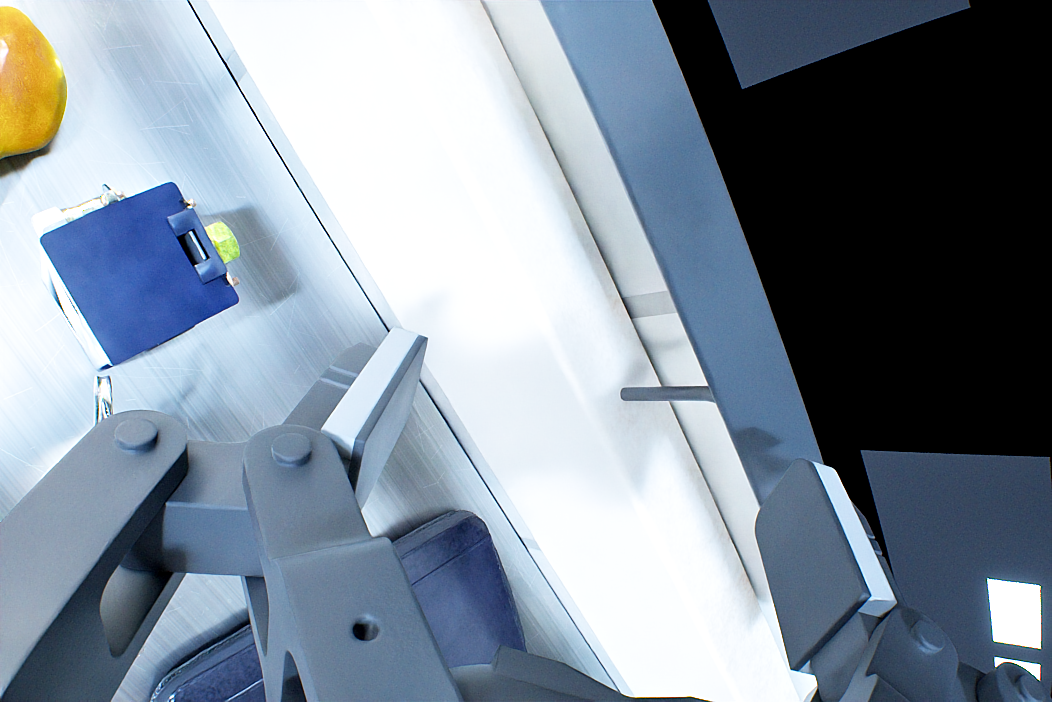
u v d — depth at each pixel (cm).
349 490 7.5
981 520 11.5
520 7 20.9
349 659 5.2
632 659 36.0
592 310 24.1
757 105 9.8
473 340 25.9
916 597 13.9
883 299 10.4
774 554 11.7
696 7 9.4
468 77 20.4
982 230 8.6
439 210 22.1
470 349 26.5
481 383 27.7
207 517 7.3
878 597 8.8
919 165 8.7
